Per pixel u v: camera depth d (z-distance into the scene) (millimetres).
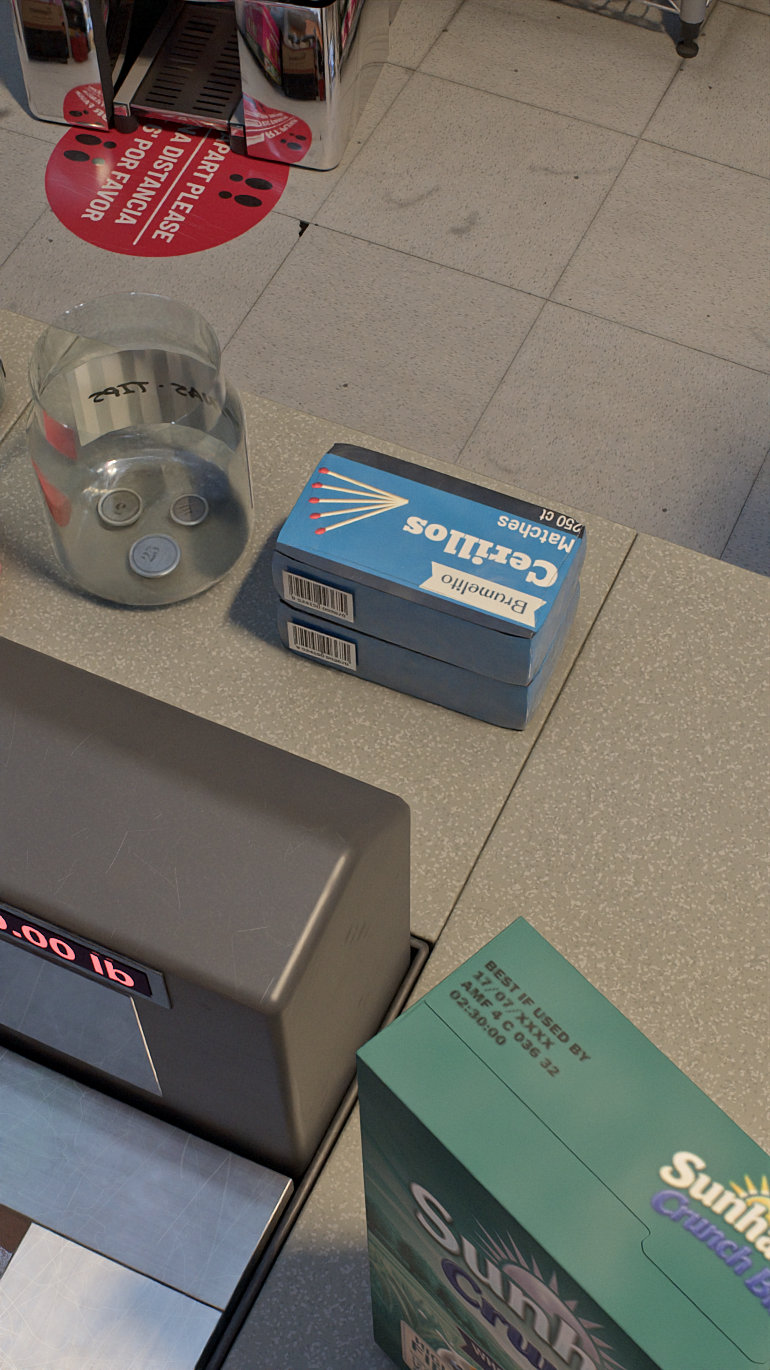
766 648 894
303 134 2353
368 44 2382
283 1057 671
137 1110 783
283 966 641
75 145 2445
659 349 2249
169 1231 757
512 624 813
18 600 915
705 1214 454
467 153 2424
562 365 2239
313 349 2257
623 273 2313
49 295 2310
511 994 485
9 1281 747
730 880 833
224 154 2430
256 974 640
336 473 855
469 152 2425
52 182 2411
